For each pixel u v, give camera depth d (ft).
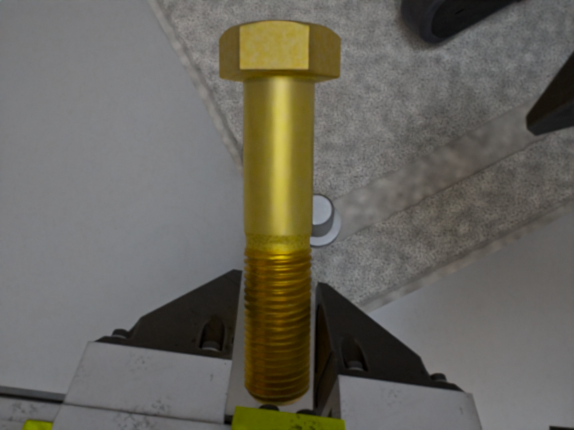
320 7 1.213
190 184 1.183
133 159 1.205
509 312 1.077
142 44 1.252
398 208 1.119
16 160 1.230
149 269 1.158
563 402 1.040
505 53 1.156
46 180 1.215
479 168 1.118
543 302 1.075
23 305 1.170
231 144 1.176
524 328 1.069
